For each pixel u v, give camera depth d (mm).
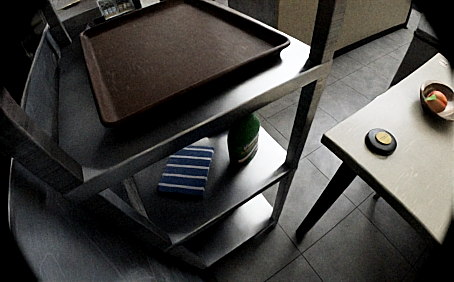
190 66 318
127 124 248
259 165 559
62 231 200
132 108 269
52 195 216
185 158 577
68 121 272
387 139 384
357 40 1889
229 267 930
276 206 790
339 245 937
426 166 358
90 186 213
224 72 268
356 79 1673
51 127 289
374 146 385
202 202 509
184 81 294
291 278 876
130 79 313
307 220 802
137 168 235
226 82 289
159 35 404
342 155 409
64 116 280
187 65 320
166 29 419
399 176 354
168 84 294
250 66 305
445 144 382
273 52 293
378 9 1727
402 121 431
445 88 445
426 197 322
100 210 250
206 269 851
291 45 337
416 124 423
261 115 1506
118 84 308
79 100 300
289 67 298
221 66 309
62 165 181
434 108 409
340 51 1865
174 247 467
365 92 1566
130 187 571
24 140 144
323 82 335
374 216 997
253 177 539
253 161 569
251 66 308
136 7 2876
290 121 1445
